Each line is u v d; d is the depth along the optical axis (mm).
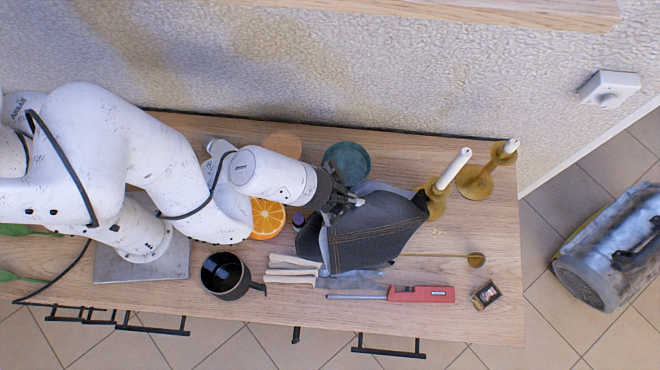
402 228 869
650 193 1528
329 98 930
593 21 344
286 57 802
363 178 894
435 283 916
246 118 1059
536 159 1133
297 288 908
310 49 772
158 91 970
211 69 864
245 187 611
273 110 1006
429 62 777
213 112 1044
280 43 764
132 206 771
